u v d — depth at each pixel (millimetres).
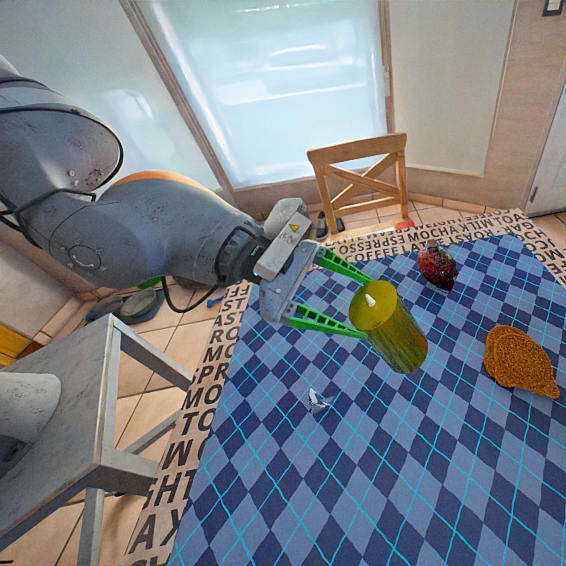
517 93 1449
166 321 1513
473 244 751
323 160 1129
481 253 720
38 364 592
